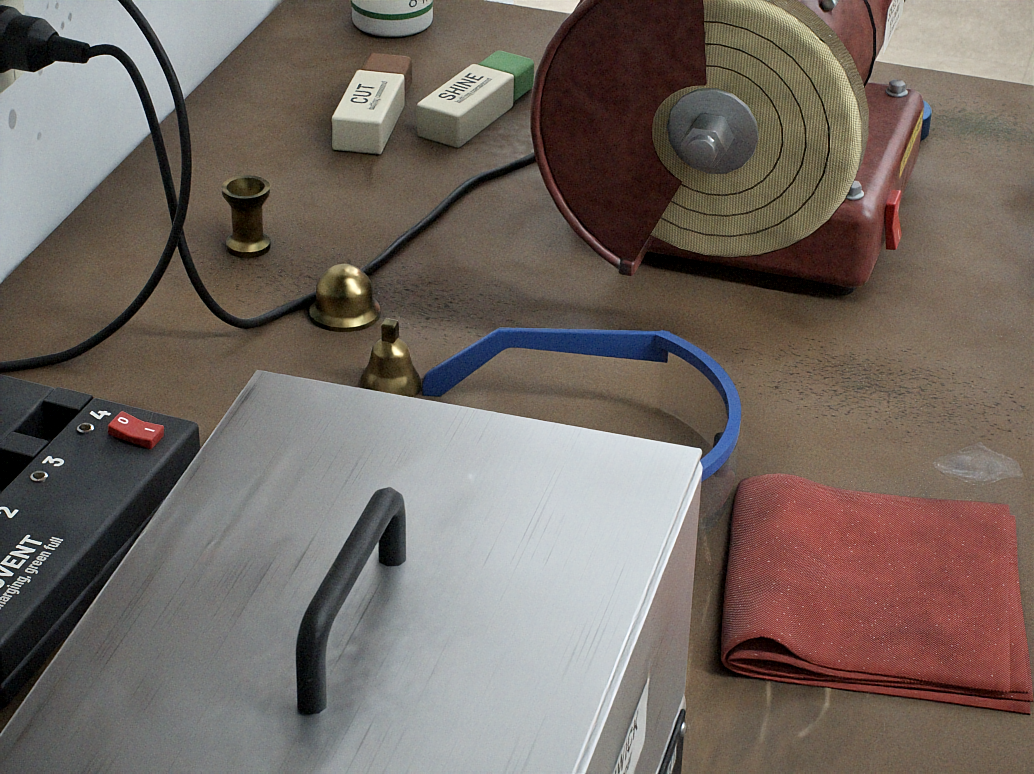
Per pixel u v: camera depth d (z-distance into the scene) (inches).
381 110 59.17
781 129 47.73
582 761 29.40
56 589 42.34
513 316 53.04
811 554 45.31
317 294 52.46
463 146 59.71
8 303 53.04
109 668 30.49
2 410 46.72
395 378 49.98
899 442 49.25
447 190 57.79
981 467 48.57
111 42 57.25
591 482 34.10
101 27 56.59
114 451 45.64
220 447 34.63
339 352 51.65
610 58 47.66
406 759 29.19
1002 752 41.42
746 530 45.77
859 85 47.46
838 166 47.78
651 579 32.32
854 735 41.71
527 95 62.15
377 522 31.05
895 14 53.37
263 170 58.44
